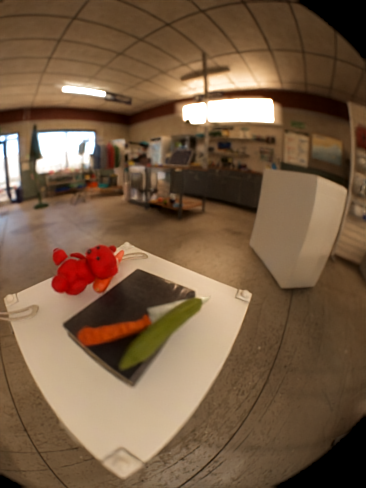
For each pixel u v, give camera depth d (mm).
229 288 395
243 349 622
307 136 2083
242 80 2258
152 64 2215
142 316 282
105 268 344
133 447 91
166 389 180
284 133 2477
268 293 974
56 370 189
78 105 4207
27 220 2495
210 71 2236
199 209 3148
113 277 441
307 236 767
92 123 5047
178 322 235
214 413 359
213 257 1471
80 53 1570
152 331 215
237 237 1909
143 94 3831
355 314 506
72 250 1553
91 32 1056
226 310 326
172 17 817
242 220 2591
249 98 2715
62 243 1690
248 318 802
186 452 217
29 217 2666
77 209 3078
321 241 750
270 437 169
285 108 2180
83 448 210
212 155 4073
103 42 1377
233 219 2618
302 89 1535
